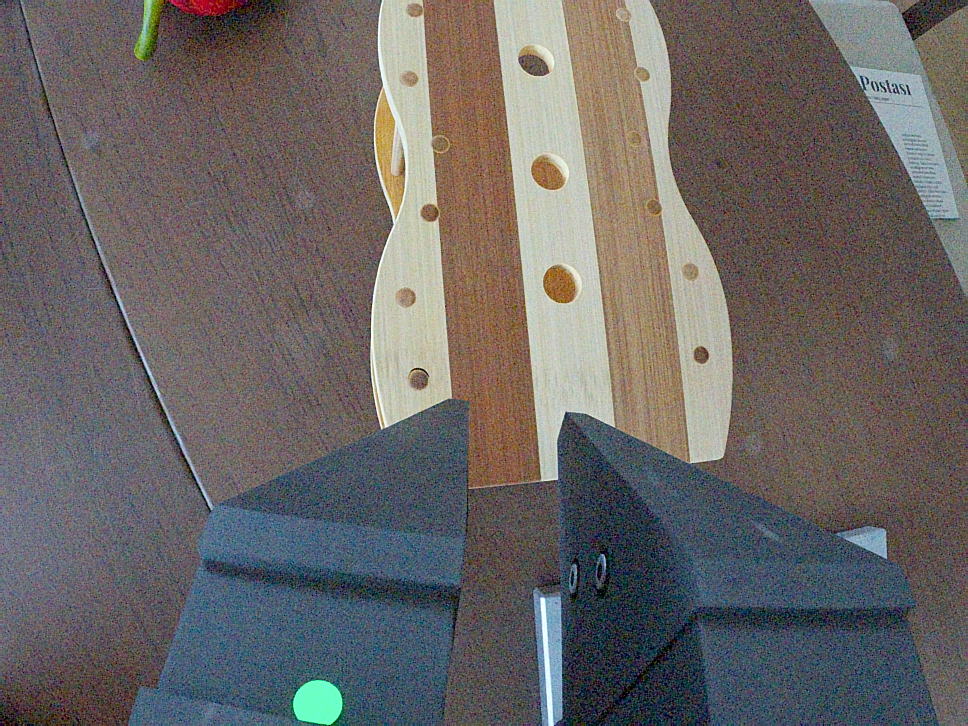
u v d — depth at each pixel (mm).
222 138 273
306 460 263
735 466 294
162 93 271
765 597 56
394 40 201
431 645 53
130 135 267
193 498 253
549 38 210
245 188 272
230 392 261
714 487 88
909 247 329
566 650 110
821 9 691
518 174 202
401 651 52
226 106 275
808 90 330
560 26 212
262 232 271
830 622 56
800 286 312
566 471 136
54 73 263
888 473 309
